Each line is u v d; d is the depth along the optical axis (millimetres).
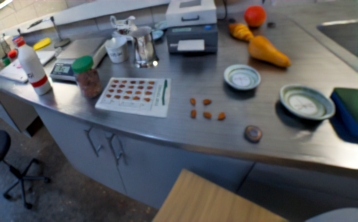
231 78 306
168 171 394
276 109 184
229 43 416
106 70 660
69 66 737
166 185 435
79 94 595
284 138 142
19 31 1717
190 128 283
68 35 1344
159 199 517
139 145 425
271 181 173
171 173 389
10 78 989
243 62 325
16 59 1285
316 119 115
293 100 165
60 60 820
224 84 315
